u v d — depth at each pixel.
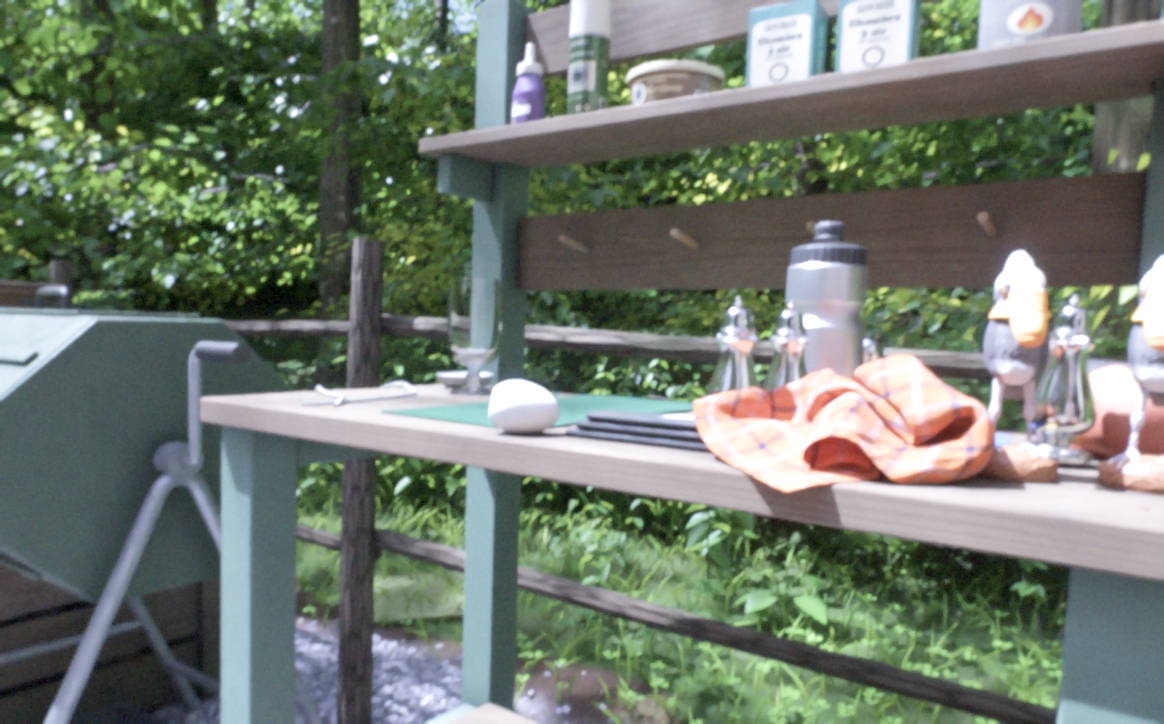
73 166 7.277
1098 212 0.804
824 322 0.732
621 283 1.134
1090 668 0.447
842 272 0.726
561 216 1.190
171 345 1.177
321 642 2.177
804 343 0.689
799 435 0.574
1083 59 0.695
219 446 1.247
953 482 0.522
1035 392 0.601
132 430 1.142
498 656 1.276
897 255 0.917
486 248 1.232
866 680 1.111
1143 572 0.414
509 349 1.244
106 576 1.128
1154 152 0.748
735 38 1.028
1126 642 0.436
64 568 1.085
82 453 1.092
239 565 0.934
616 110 0.955
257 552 0.927
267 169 9.337
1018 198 0.845
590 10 1.042
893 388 0.545
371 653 1.702
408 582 2.615
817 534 3.054
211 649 1.809
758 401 0.640
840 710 1.760
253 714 0.938
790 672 1.917
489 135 1.072
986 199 0.862
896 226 0.917
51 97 9.473
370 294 1.617
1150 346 0.488
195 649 1.800
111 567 1.133
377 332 1.637
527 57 1.125
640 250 1.114
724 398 0.623
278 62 11.190
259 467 0.922
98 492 1.112
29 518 1.048
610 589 2.090
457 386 1.142
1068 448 0.589
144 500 1.132
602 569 2.071
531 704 1.848
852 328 0.733
